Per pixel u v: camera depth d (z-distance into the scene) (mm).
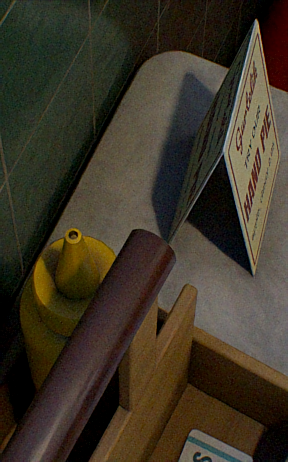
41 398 393
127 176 733
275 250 709
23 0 539
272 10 1187
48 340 511
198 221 718
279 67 1143
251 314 687
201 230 715
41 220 700
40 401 392
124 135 748
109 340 403
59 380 395
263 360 673
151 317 467
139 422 550
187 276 699
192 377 646
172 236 690
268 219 719
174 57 779
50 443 385
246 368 597
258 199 687
